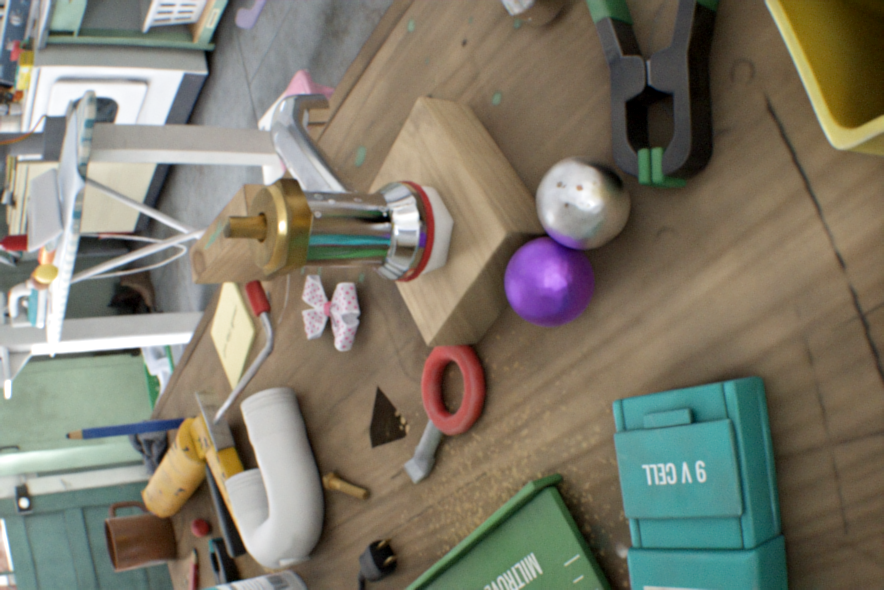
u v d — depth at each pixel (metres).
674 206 0.314
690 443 0.282
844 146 0.163
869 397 0.247
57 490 4.012
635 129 0.313
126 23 3.155
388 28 0.482
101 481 4.182
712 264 0.301
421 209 0.368
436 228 0.376
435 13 0.439
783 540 0.275
